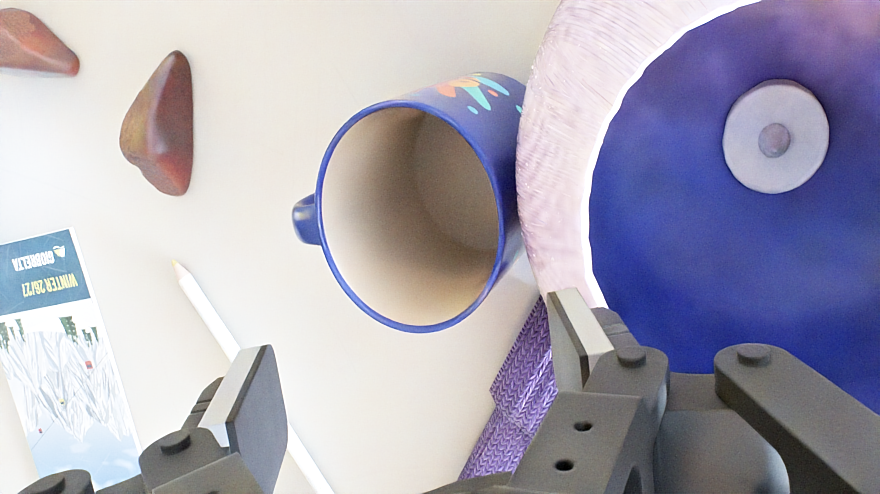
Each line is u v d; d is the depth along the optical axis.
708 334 0.332
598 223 0.338
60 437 0.543
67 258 0.500
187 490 0.107
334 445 0.460
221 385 0.154
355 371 0.441
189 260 0.467
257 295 0.454
